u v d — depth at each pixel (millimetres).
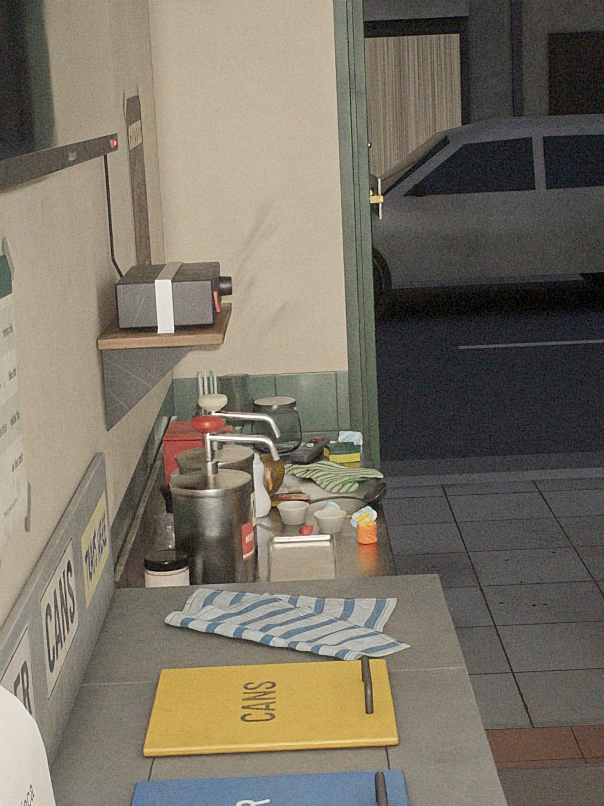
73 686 1918
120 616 2235
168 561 2428
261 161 3599
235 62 3552
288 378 3706
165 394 3495
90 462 2254
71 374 2111
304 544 2797
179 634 2149
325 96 3569
